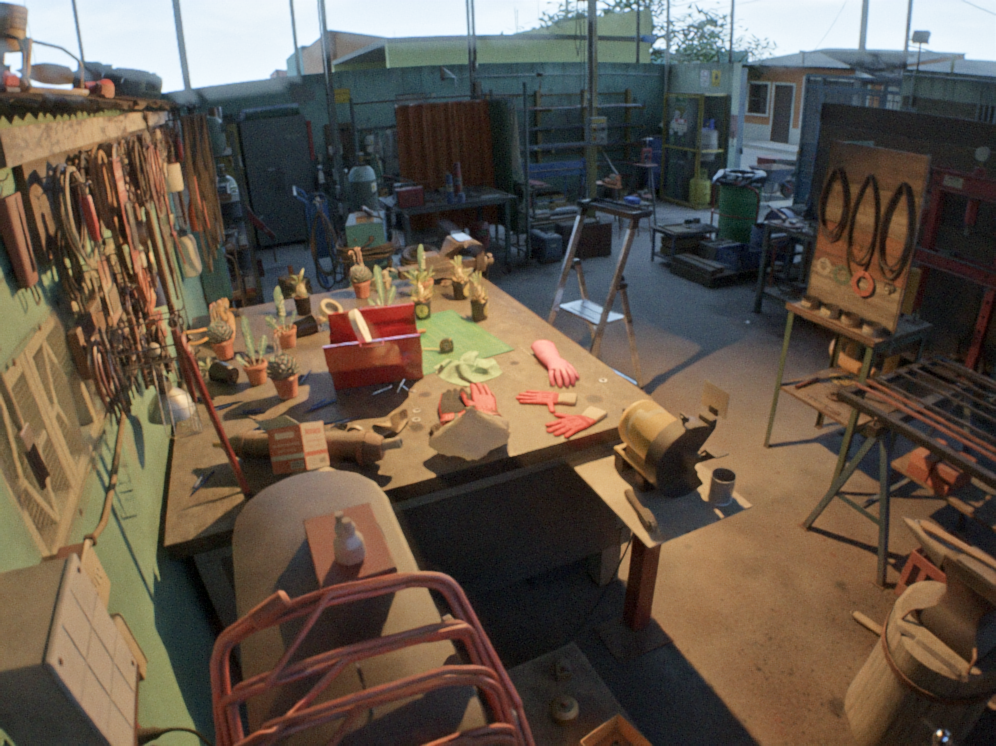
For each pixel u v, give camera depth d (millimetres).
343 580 735
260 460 1829
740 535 2808
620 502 1722
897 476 3015
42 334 1048
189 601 1721
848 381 3258
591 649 2278
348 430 1863
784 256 6339
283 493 950
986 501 2395
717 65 8893
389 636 644
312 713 538
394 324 2446
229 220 5250
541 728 1691
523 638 2344
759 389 4100
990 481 1831
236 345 2723
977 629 1496
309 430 1674
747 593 2476
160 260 1465
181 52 4542
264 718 588
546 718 1721
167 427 2050
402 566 799
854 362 3536
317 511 908
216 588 1770
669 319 5316
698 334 4995
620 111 10009
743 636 2273
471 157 7058
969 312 4043
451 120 6731
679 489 1671
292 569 795
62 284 1108
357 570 751
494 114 6718
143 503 1510
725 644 2247
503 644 2321
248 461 1829
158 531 1590
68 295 1244
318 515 899
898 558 2560
